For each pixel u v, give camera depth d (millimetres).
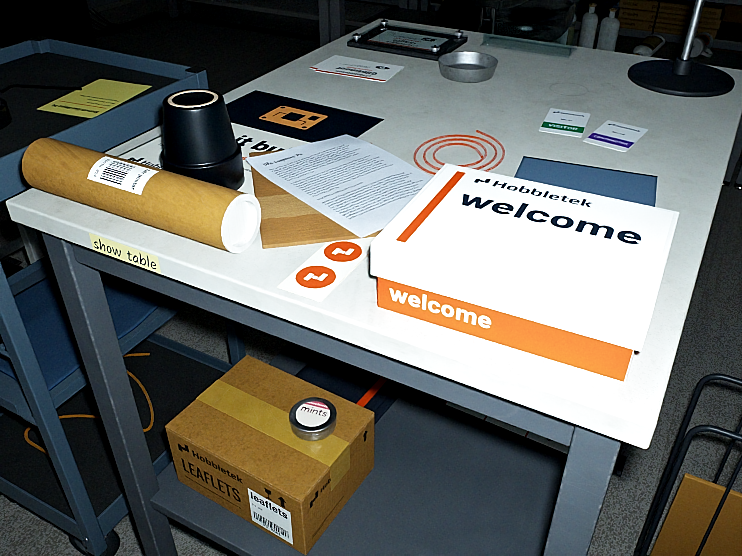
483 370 509
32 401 1007
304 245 647
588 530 568
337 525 972
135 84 1128
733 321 1991
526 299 490
